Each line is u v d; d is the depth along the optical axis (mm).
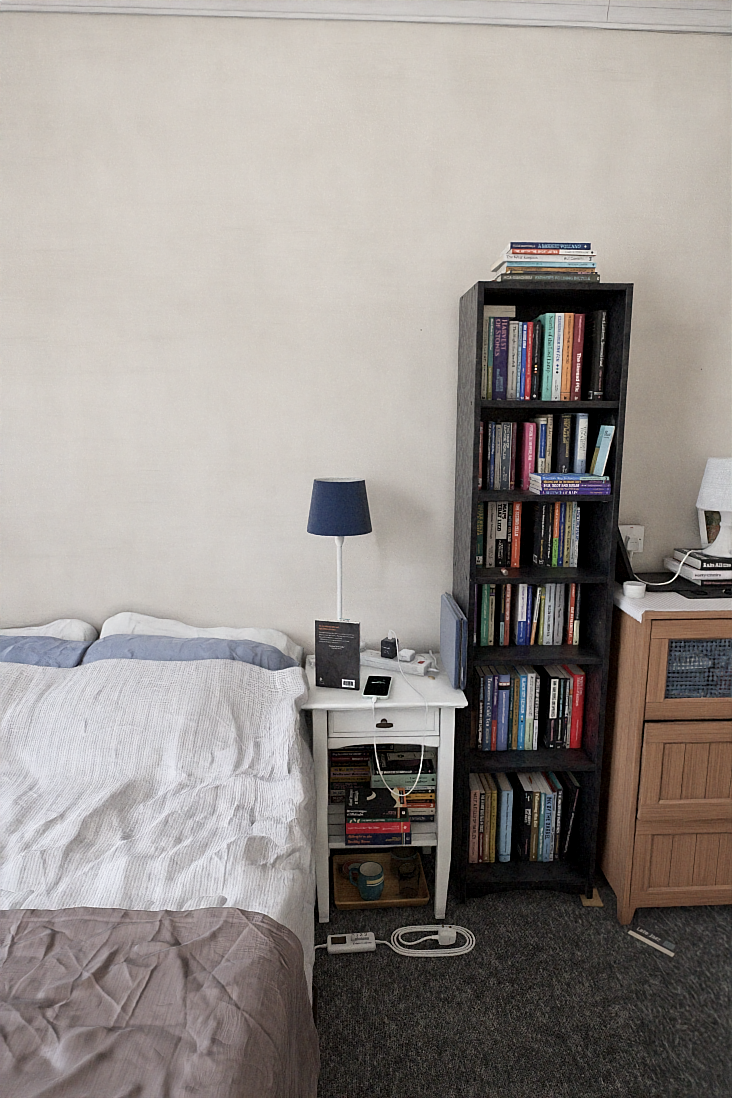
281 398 2181
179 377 2155
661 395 2236
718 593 2070
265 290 2123
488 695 2163
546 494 1960
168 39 1989
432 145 2073
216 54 2002
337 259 2117
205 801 1612
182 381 2158
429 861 2371
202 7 1970
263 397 2178
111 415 2166
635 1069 1615
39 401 2148
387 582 2302
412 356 2178
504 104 2062
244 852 1405
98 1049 972
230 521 2241
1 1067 951
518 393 2010
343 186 2081
